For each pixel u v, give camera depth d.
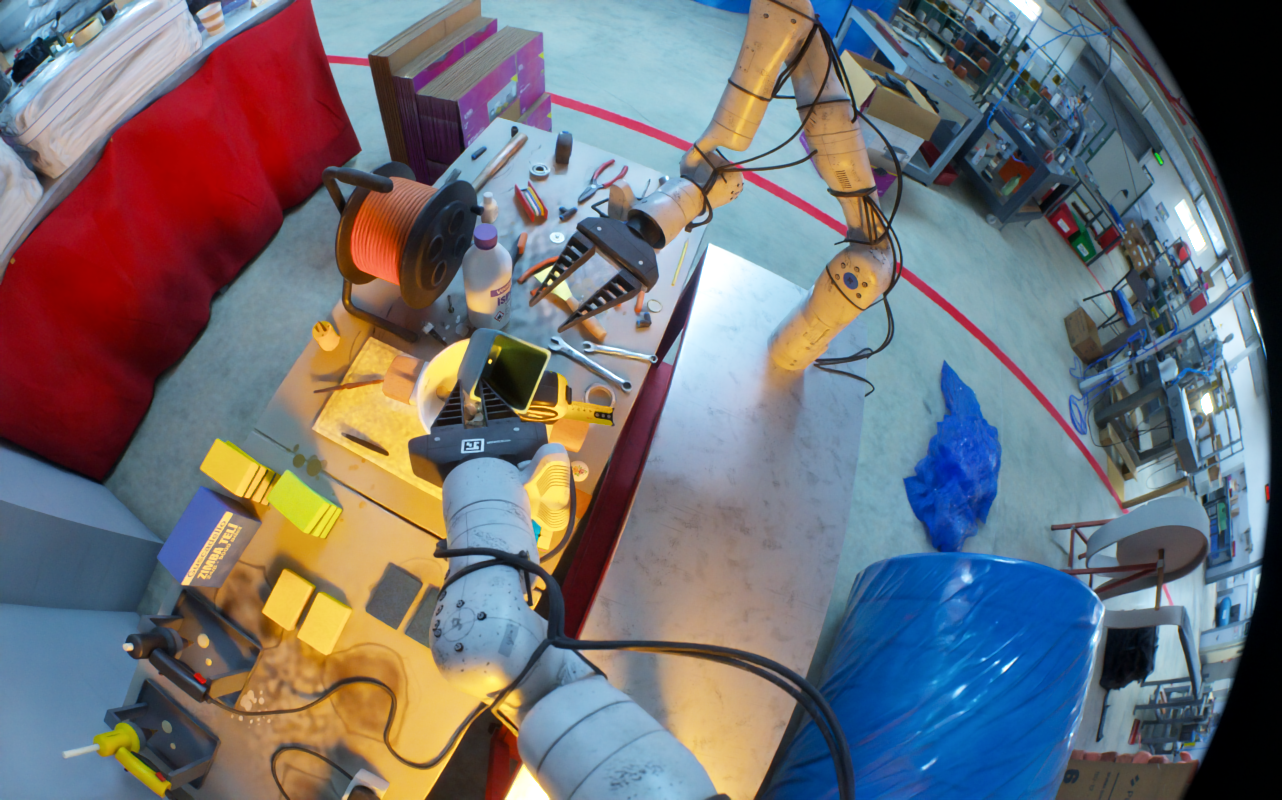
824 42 0.429
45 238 0.860
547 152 1.060
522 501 0.402
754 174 2.003
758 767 0.647
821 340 0.736
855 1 1.955
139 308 1.317
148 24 0.750
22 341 0.922
